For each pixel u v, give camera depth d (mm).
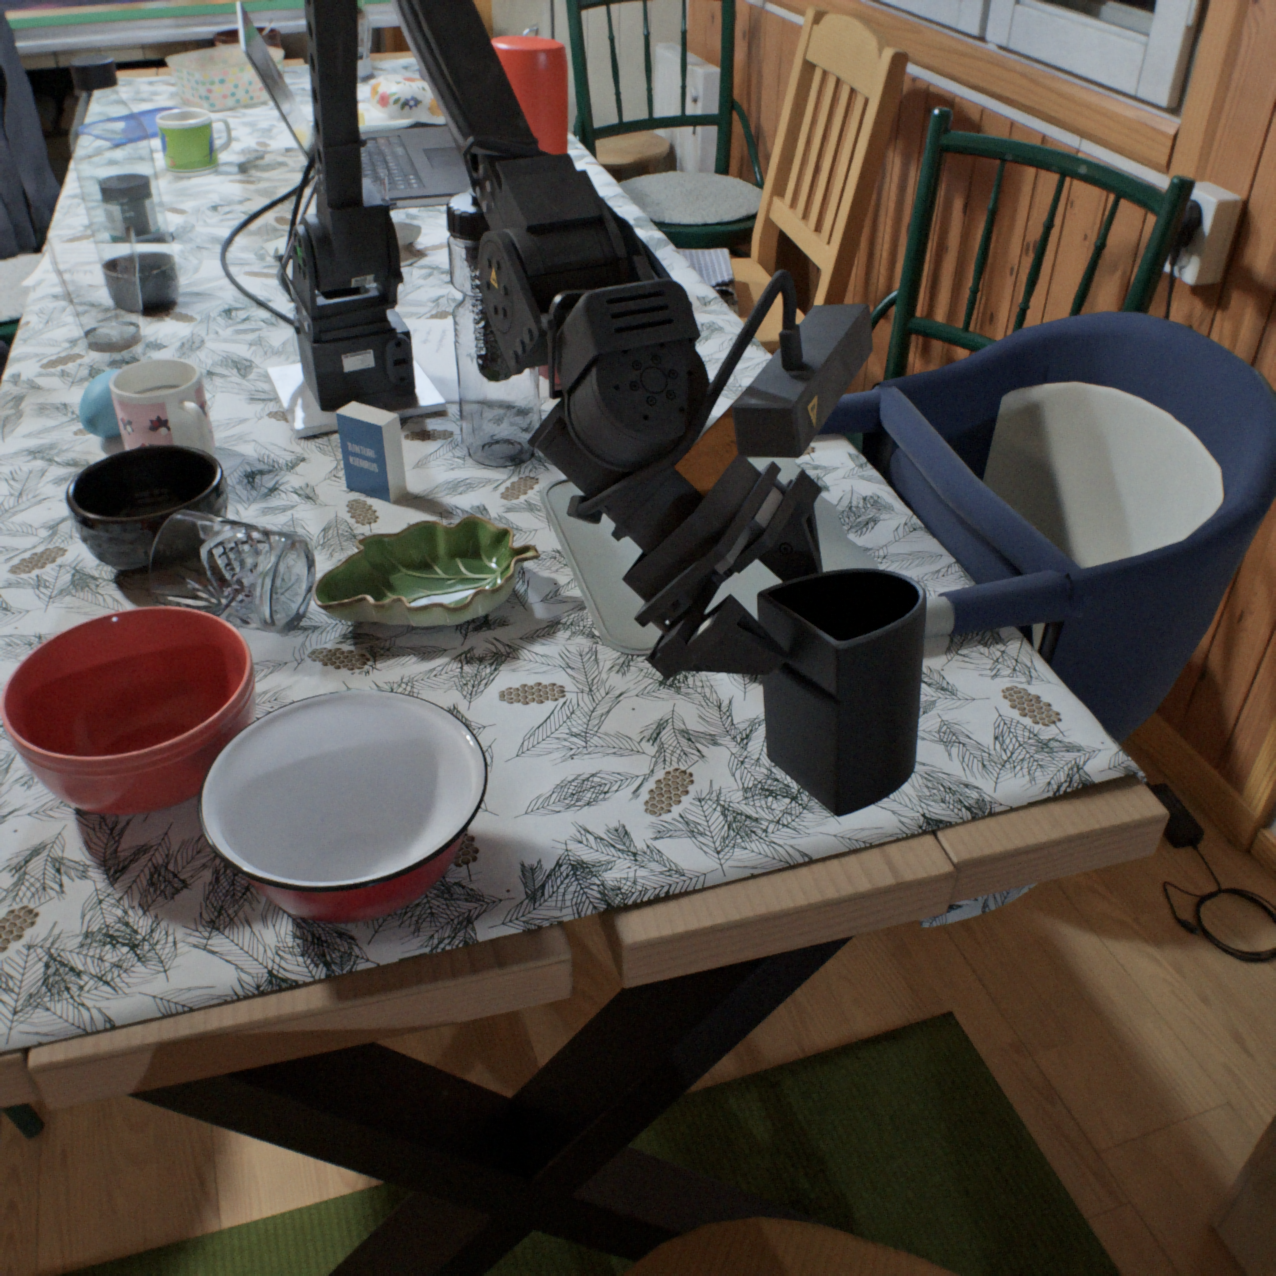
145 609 797
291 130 1594
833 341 572
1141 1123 1411
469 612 892
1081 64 1757
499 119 666
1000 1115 1414
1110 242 1789
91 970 659
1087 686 990
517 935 687
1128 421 1120
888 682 608
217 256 1537
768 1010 896
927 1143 1385
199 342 1325
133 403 1037
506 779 786
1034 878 767
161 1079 643
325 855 728
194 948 673
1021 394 1189
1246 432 974
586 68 2569
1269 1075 1461
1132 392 1117
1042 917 1660
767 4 2702
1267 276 1524
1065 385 1167
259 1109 800
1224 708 1747
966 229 2131
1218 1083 1453
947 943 1623
